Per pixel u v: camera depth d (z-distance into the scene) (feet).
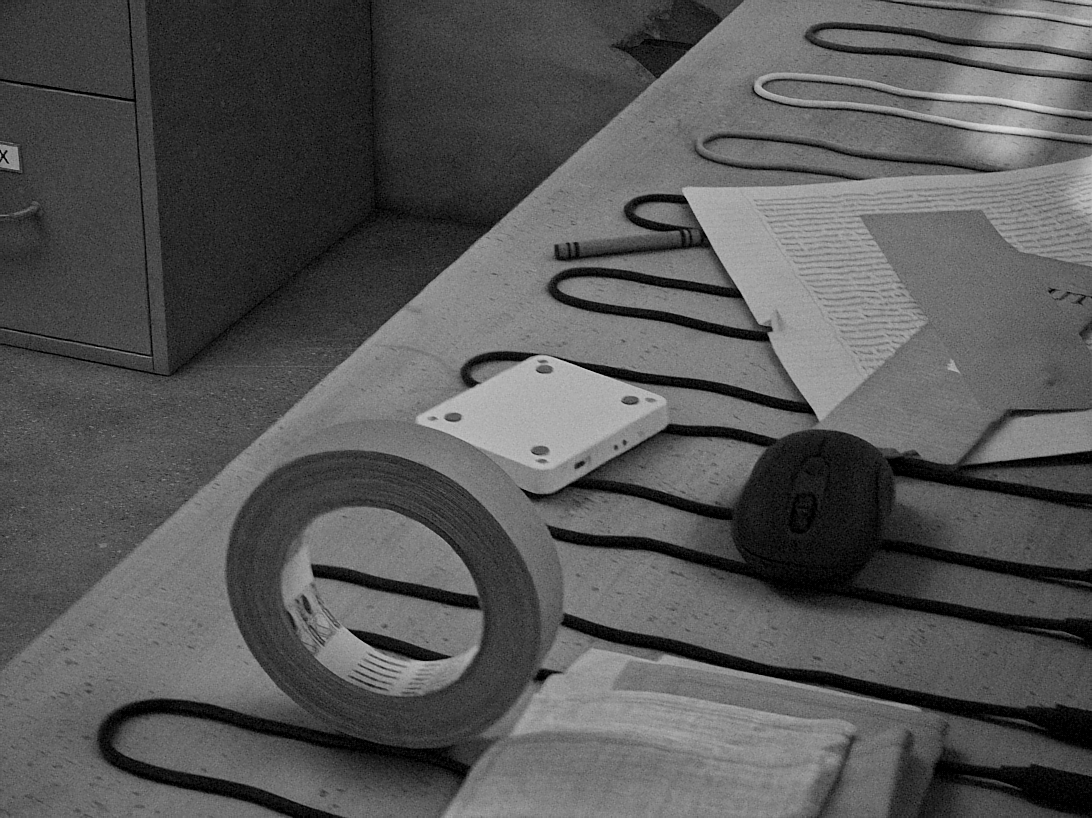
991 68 5.318
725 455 3.777
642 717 3.068
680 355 4.082
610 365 4.047
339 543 3.535
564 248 4.407
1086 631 3.299
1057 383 3.943
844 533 3.394
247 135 10.884
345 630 3.117
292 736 3.113
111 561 9.257
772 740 3.023
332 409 3.902
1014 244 4.456
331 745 3.089
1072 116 5.065
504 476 2.945
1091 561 3.506
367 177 12.095
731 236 4.479
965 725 3.145
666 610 3.383
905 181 4.716
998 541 3.554
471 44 11.702
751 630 3.340
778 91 5.195
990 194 4.662
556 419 3.760
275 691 3.202
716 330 4.151
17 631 8.825
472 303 4.255
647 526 3.584
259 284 11.235
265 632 3.059
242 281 11.078
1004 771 3.011
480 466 2.929
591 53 11.494
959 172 4.802
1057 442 3.786
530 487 3.639
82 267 10.543
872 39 5.494
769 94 5.141
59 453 10.000
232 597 3.052
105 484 9.777
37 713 3.154
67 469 9.882
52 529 9.464
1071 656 3.289
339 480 2.932
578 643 3.308
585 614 3.372
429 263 11.687
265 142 11.051
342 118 11.727
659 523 3.592
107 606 3.381
